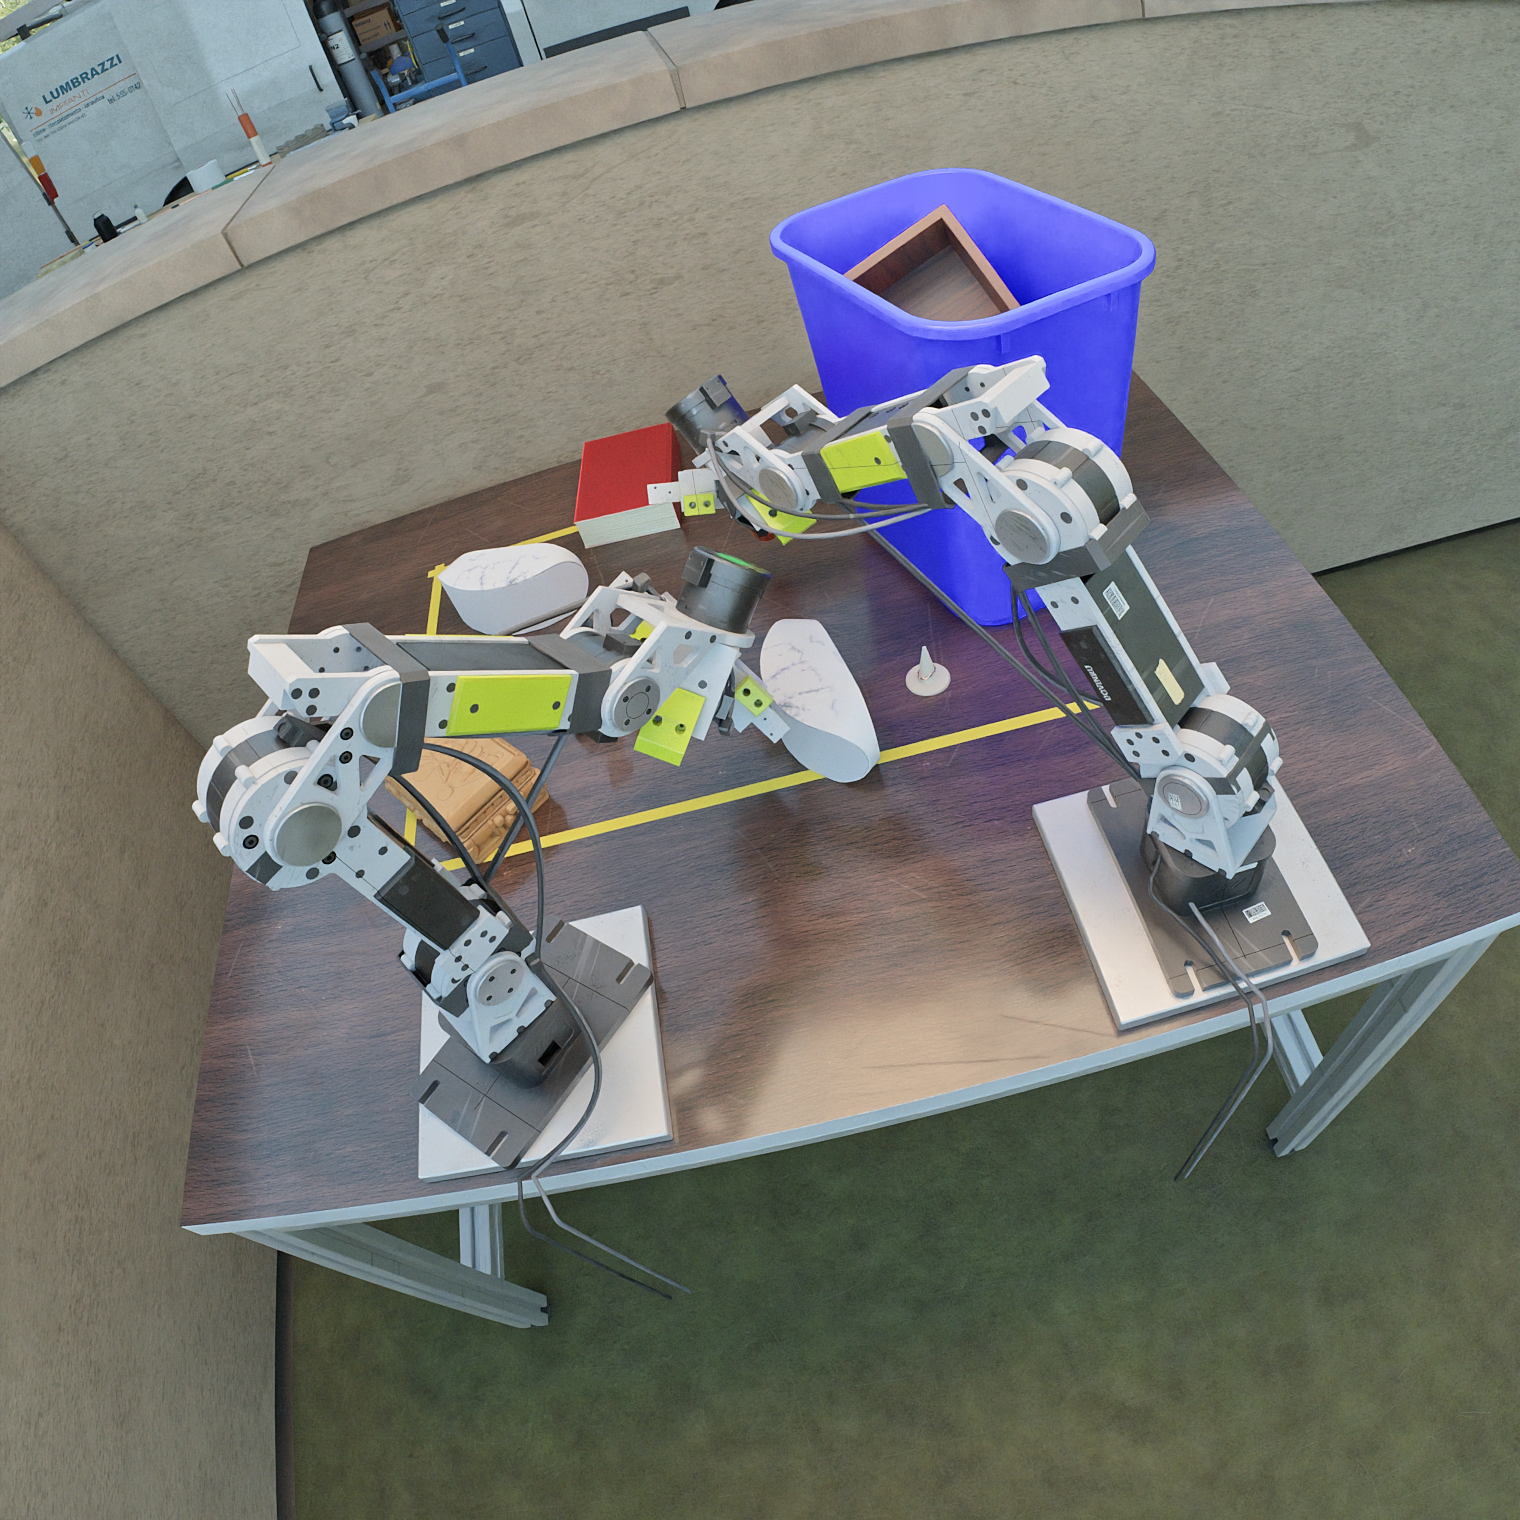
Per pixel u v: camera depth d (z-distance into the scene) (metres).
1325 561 1.983
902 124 1.192
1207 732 0.646
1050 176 1.272
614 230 1.254
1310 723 0.861
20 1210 1.059
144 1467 1.067
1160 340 1.511
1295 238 1.380
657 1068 0.788
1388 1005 0.923
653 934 0.890
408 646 0.581
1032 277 0.932
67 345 1.177
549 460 1.520
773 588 1.146
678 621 0.683
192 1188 0.820
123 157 4.552
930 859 0.872
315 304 1.248
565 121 1.109
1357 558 1.991
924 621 1.057
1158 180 1.289
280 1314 1.602
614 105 1.104
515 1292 1.325
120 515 1.426
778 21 1.142
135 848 1.554
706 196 1.237
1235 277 1.430
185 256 1.132
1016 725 0.942
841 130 1.190
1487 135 1.236
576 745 1.060
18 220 4.680
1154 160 1.264
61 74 4.131
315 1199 0.791
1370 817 0.787
